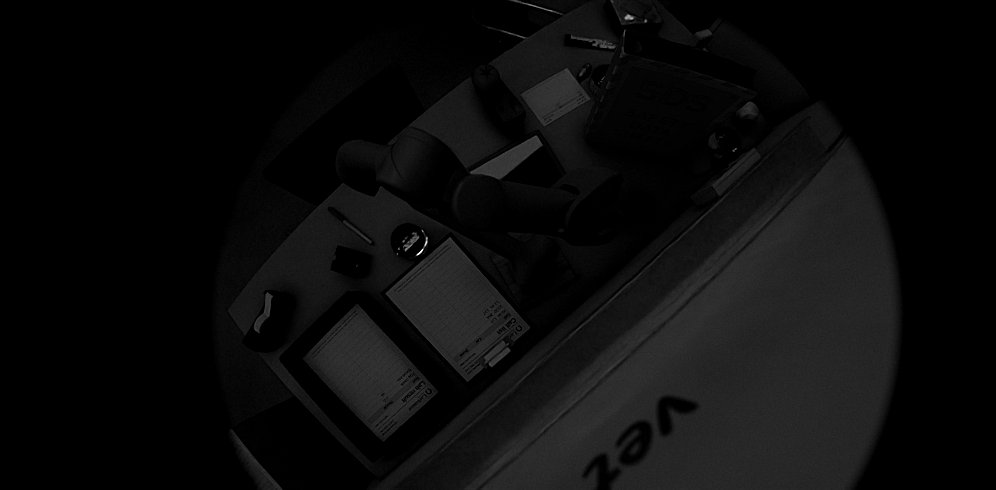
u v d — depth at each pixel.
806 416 0.107
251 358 1.362
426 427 0.759
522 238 0.741
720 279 0.265
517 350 0.771
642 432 0.176
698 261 0.292
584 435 0.219
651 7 0.696
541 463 0.230
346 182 0.432
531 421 0.285
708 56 0.468
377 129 0.730
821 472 0.086
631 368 0.252
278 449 0.703
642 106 0.579
